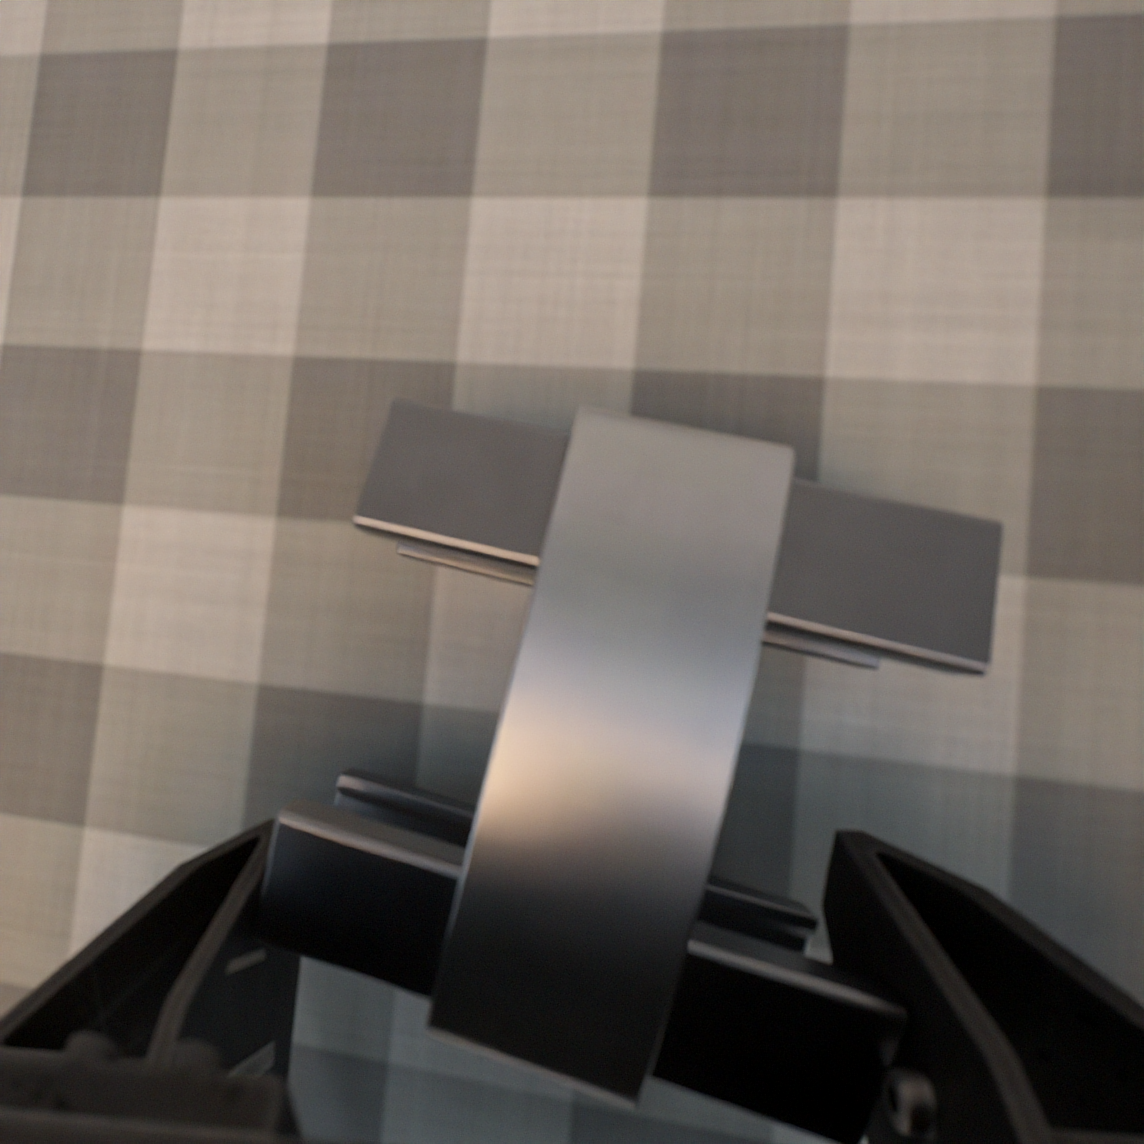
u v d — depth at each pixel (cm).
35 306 16.7
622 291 14.5
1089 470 12.9
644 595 9.4
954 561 9.5
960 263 13.5
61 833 15.7
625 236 14.5
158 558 15.7
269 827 12.5
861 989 9.2
